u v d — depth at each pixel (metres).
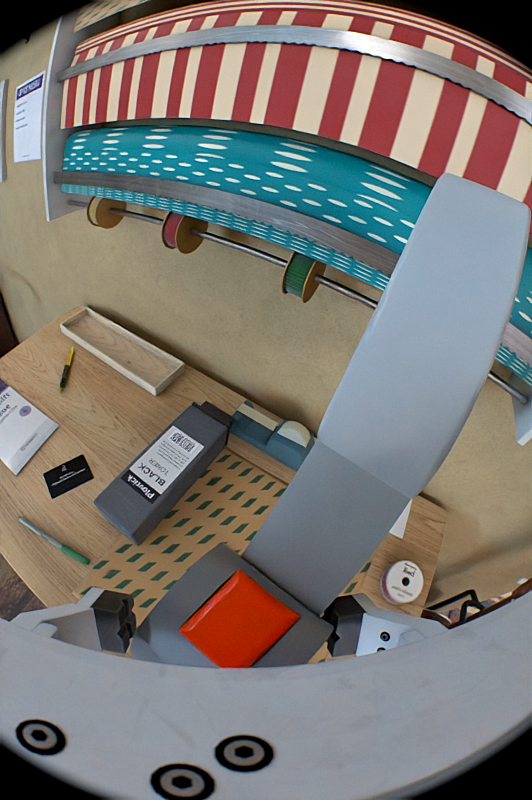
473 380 0.070
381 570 0.445
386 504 0.082
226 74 0.192
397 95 0.150
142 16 0.184
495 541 0.533
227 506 0.485
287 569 0.090
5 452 0.447
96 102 0.258
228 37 0.152
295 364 0.547
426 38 0.092
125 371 0.606
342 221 0.264
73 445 0.498
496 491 0.462
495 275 0.068
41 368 0.592
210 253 0.486
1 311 1.210
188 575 0.083
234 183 0.288
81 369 0.611
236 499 0.496
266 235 0.309
